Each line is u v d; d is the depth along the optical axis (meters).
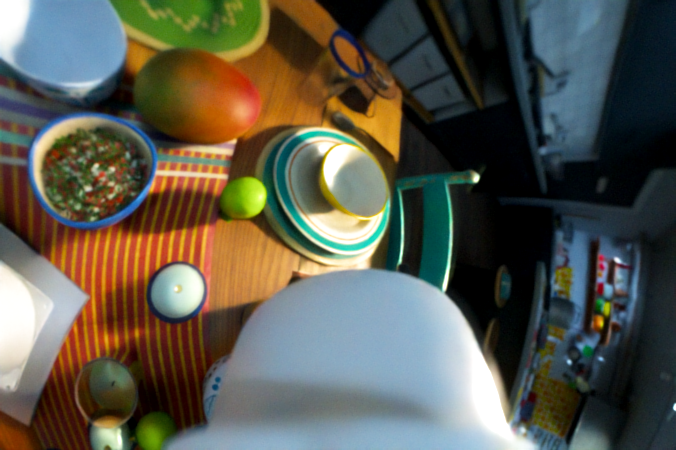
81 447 0.191
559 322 1.516
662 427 0.839
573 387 2.412
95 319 0.165
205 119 0.088
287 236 0.286
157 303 0.196
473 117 0.614
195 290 0.214
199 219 0.200
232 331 0.303
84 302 0.141
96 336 0.173
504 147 0.783
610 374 2.074
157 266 0.195
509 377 1.692
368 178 0.277
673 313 0.729
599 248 1.515
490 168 1.123
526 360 1.314
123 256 0.158
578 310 2.292
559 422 2.932
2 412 0.089
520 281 1.402
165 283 0.186
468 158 1.107
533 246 2.155
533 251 2.187
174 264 0.202
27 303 0.080
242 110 0.098
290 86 0.129
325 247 0.314
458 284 1.687
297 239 0.297
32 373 0.111
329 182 0.267
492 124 0.613
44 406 0.137
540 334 1.414
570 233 1.894
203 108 0.076
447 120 0.723
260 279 0.297
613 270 1.535
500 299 1.330
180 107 0.066
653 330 1.122
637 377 1.519
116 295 0.174
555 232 1.840
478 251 2.166
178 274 0.192
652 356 1.150
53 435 0.153
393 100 0.218
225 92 0.071
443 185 0.332
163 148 0.110
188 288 0.206
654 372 1.092
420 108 0.673
